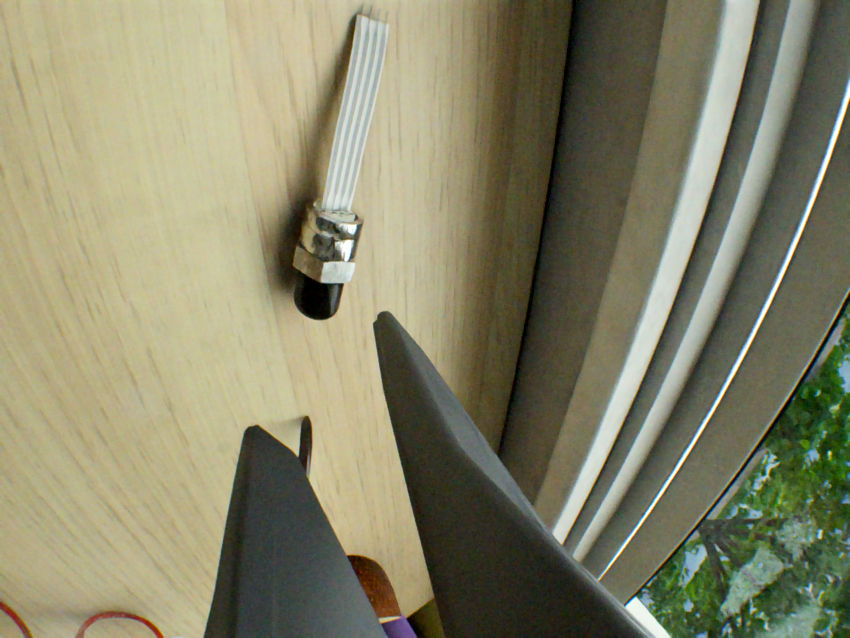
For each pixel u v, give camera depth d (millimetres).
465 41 135
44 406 104
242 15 93
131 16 77
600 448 219
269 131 113
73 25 69
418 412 51
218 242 120
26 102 70
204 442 151
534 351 264
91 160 86
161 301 117
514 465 326
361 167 137
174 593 181
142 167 96
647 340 177
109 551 144
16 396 96
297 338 156
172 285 117
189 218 111
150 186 100
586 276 210
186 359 131
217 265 123
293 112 115
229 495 173
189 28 87
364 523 254
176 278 117
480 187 174
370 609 75
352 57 112
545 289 239
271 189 122
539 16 147
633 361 178
